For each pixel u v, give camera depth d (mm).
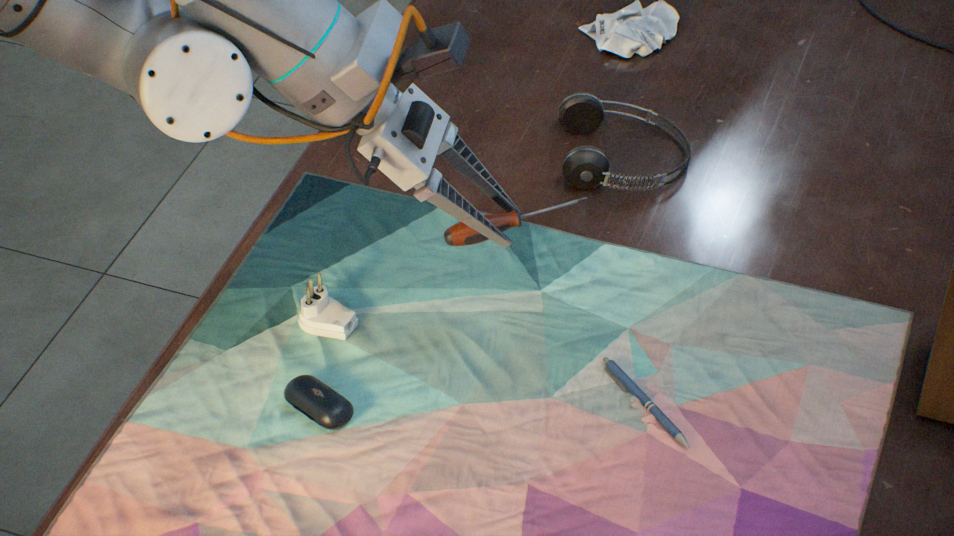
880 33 2276
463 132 2110
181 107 1559
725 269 1925
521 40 2258
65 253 3300
